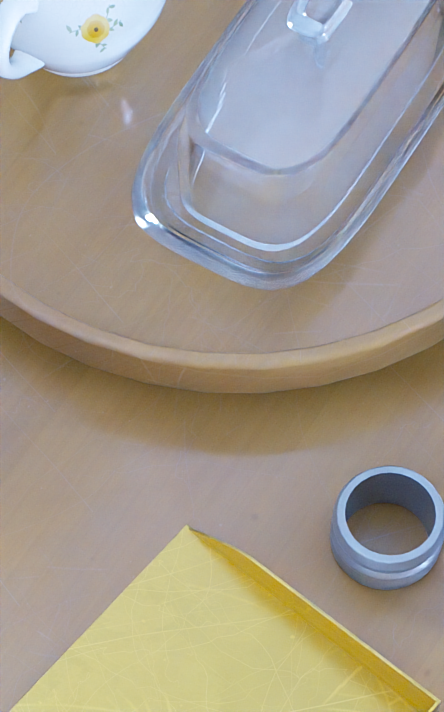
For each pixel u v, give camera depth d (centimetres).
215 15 76.7
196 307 72.0
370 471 69.2
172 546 71.3
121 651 69.9
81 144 74.7
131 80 75.7
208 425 73.2
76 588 70.9
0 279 71.1
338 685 69.2
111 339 70.1
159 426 73.2
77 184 74.1
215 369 69.8
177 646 69.9
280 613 70.2
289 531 71.5
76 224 73.4
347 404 73.4
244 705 69.0
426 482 69.0
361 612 70.3
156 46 76.3
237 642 69.9
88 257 72.9
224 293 72.2
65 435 73.2
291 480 72.3
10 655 70.0
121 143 74.7
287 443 72.8
